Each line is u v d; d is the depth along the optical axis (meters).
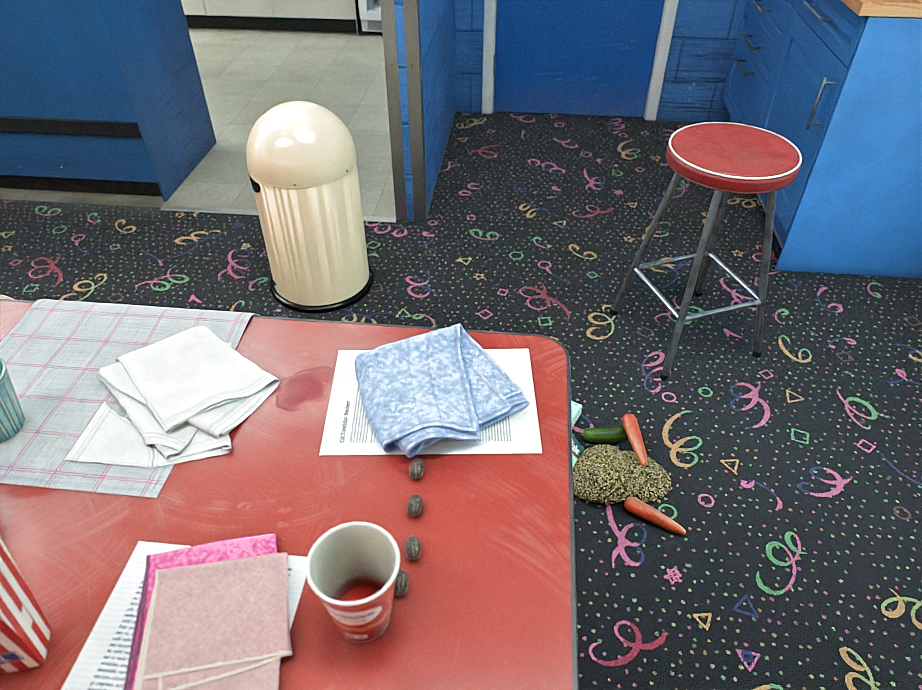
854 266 2.459
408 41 2.308
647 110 3.488
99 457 0.900
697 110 3.458
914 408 1.983
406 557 0.792
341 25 4.578
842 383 2.062
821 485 1.777
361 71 4.057
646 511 1.675
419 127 2.506
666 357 2.045
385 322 2.285
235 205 2.871
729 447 1.874
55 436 0.931
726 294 2.398
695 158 1.756
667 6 3.161
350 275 2.302
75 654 0.708
